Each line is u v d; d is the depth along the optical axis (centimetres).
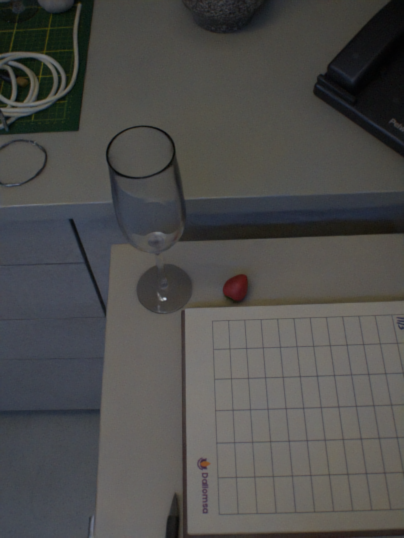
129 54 83.3
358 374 56.1
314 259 64.8
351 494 50.6
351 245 65.5
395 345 57.4
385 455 52.1
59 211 71.5
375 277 63.3
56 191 71.4
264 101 77.3
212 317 59.9
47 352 110.4
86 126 76.6
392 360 56.6
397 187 69.2
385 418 53.8
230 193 70.0
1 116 74.2
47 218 72.7
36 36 86.0
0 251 81.0
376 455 52.2
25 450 144.9
